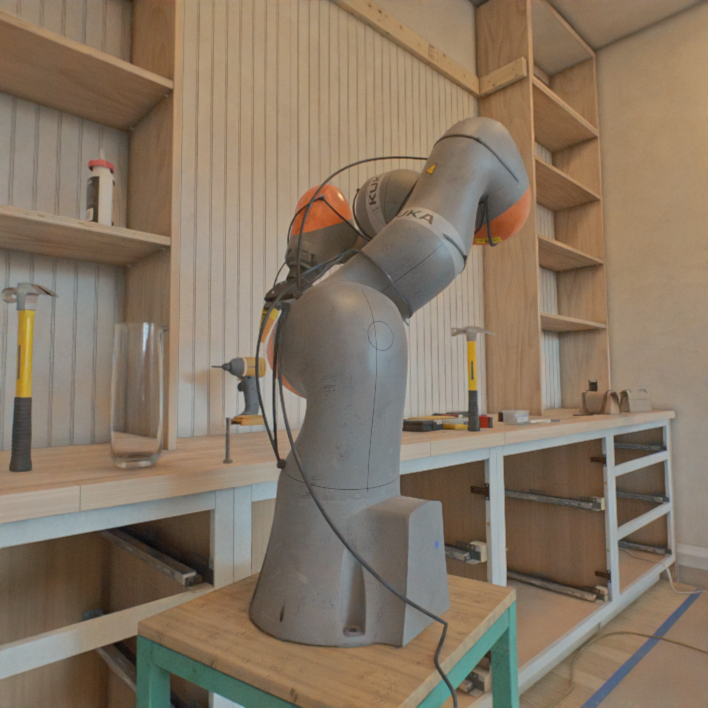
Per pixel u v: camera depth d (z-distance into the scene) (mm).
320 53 2003
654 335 2912
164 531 1132
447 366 2456
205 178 1631
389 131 2261
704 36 2790
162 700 652
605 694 1757
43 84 1229
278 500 683
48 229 1097
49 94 1271
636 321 2983
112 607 1339
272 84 1834
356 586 622
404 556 603
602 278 3105
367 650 582
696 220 2785
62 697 1270
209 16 1674
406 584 595
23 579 1228
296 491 652
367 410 631
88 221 1104
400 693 499
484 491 1569
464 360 2555
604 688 1792
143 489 827
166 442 1203
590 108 3179
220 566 939
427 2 2522
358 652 578
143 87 1248
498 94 2693
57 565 1280
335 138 2033
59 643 755
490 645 670
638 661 1965
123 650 1221
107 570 1359
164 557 1015
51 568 1270
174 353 1218
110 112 1358
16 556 1221
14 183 1269
